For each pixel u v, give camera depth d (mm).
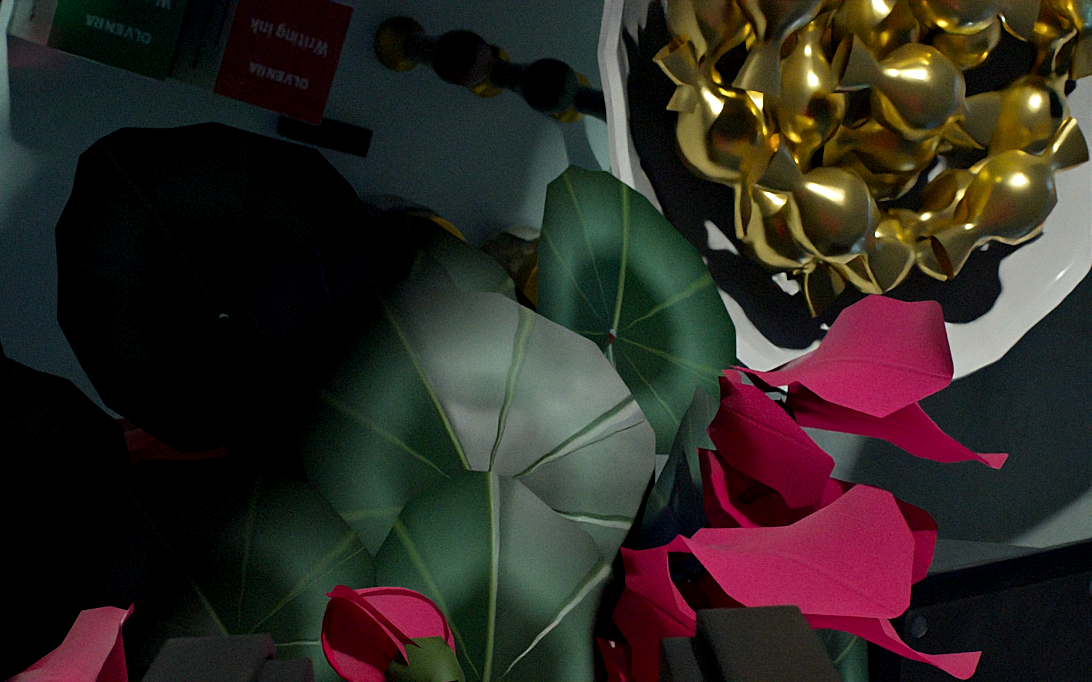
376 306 359
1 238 907
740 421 329
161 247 356
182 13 863
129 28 852
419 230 393
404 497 340
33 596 321
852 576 259
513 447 355
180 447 349
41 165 909
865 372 314
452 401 355
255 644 97
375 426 344
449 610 335
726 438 331
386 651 246
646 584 278
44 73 900
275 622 318
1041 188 538
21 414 355
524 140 1038
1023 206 536
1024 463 823
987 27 545
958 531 847
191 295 357
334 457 335
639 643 276
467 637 337
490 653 339
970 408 854
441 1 995
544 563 347
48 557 321
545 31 1030
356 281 362
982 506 838
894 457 887
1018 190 536
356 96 983
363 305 358
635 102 533
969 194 545
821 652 90
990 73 595
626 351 411
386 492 339
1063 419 810
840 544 264
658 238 431
